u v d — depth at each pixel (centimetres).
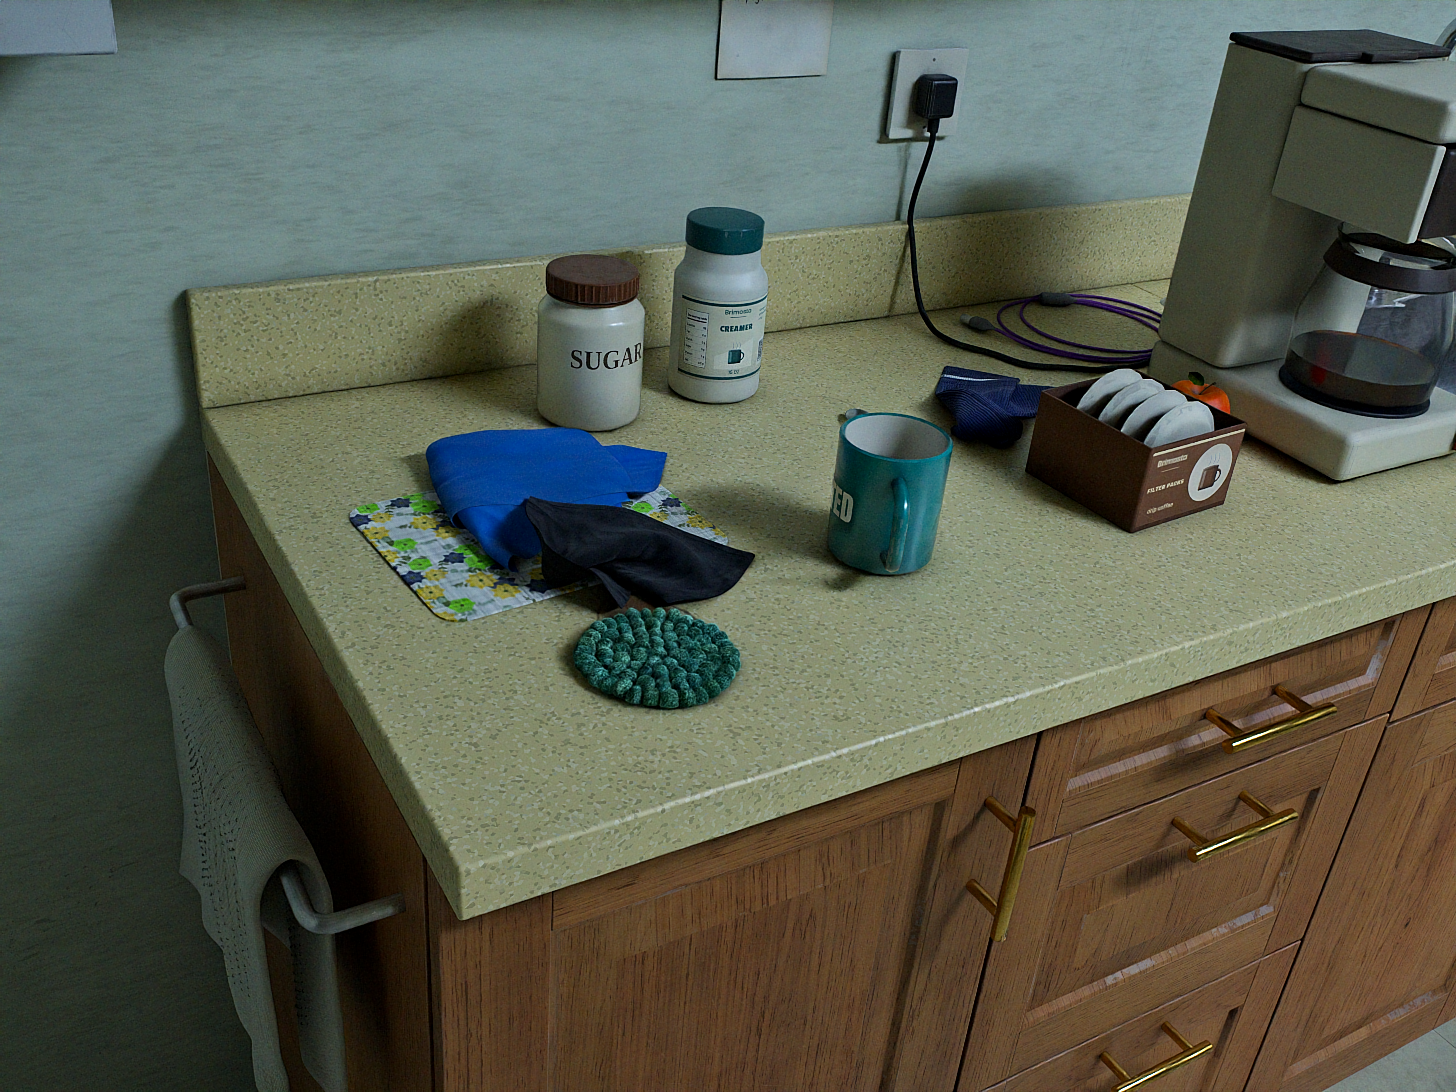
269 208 112.8
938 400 130.4
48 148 102.8
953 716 87.2
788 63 130.1
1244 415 127.5
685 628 91.4
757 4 125.8
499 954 82.3
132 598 122.7
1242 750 116.2
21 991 136.2
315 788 103.2
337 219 116.1
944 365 138.2
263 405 117.6
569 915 83.8
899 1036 110.3
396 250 119.9
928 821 99.5
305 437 113.1
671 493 109.5
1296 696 112.7
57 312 108.4
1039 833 106.2
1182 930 127.3
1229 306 126.7
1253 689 112.6
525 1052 87.8
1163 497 110.5
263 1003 92.1
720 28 125.1
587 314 113.3
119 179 106.2
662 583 96.6
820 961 99.7
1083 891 115.1
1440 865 150.6
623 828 76.7
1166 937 126.3
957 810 99.2
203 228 111.0
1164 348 134.5
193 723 98.8
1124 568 105.4
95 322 110.2
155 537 121.1
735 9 124.9
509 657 88.7
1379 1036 166.1
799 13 128.3
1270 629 101.4
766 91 130.8
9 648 119.2
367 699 83.7
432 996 83.4
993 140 147.3
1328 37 123.1
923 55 136.3
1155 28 151.3
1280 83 117.7
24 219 104.2
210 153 108.6
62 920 134.7
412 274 119.6
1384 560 110.0
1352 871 139.2
